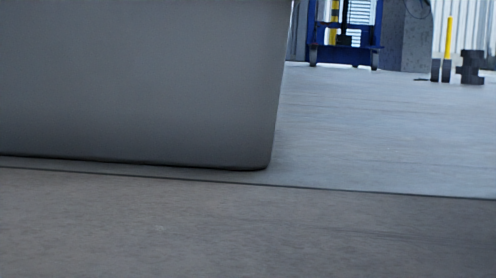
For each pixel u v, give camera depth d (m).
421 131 1.148
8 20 0.640
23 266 0.351
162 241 0.412
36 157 0.669
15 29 0.641
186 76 0.647
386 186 0.634
